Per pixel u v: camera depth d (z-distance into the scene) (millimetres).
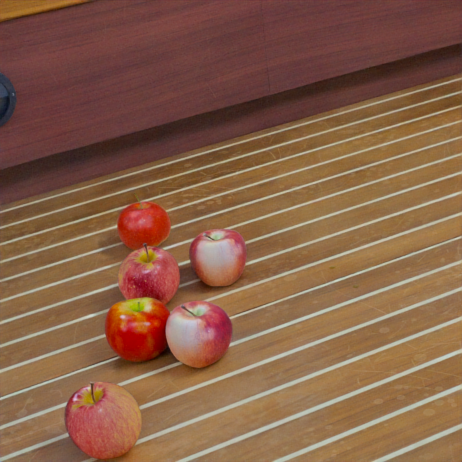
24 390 1240
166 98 1714
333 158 1722
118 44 1642
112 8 1615
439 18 1887
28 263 1516
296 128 1849
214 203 1623
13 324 1373
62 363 1281
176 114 1733
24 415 1197
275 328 1299
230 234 1385
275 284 1391
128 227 1475
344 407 1148
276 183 1662
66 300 1413
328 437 1107
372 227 1501
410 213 1526
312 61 1807
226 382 1211
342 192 1609
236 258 1368
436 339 1242
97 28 1617
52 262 1511
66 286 1446
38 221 1633
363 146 1751
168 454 1110
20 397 1228
